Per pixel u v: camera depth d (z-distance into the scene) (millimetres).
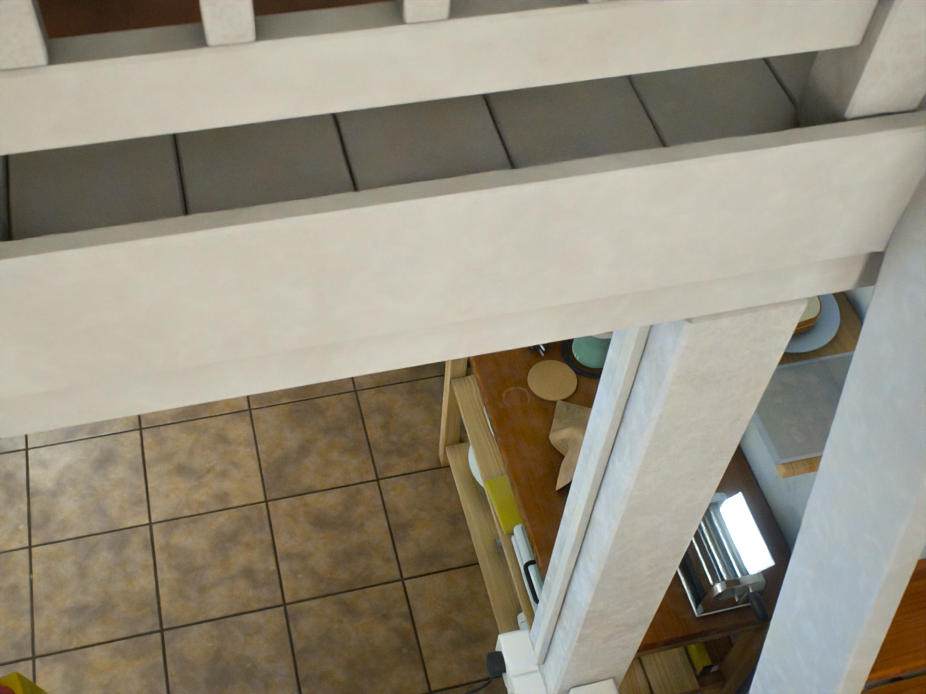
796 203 819
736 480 2285
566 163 746
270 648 2924
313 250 728
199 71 637
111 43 627
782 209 821
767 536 2210
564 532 1472
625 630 1546
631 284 849
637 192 763
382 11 658
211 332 768
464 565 3101
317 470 3260
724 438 1147
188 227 693
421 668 2912
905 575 988
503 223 754
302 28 644
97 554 3062
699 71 891
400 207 716
